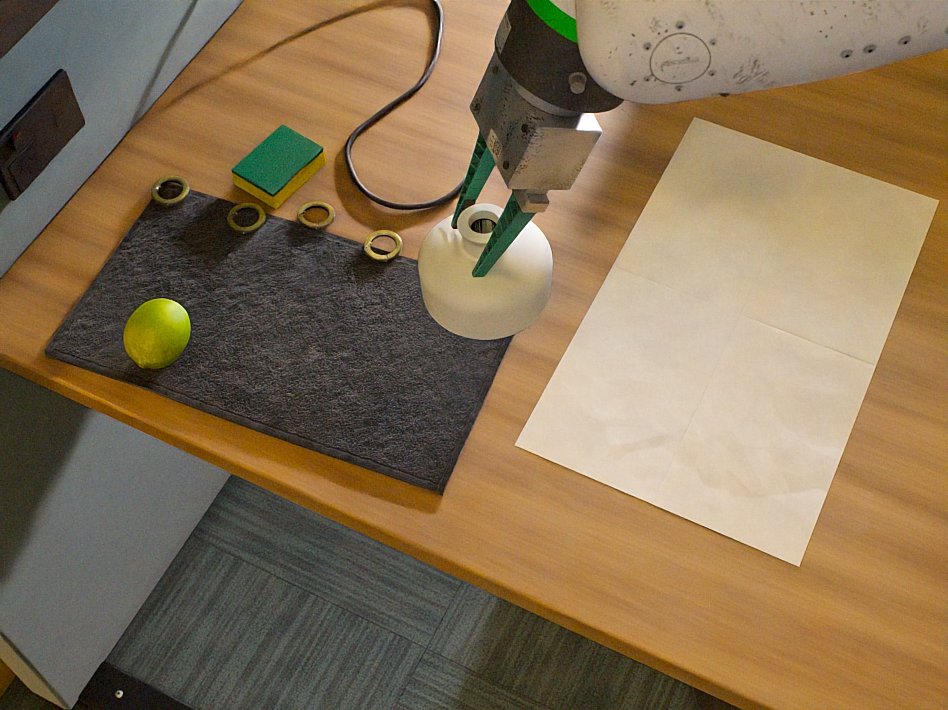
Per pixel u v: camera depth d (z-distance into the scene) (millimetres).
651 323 1198
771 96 1363
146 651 1790
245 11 1441
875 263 1237
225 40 1415
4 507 1398
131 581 1762
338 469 1114
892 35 645
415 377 1162
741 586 1052
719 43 645
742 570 1059
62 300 1217
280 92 1370
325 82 1378
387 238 1258
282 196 1277
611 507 1092
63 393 1184
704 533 1078
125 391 1160
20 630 1532
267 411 1143
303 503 1118
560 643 1794
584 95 831
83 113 1261
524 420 1141
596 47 658
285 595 1836
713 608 1041
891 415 1142
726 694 1012
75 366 1175
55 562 1548
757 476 1108
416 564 1862
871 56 657
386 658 1783
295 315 1201
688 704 1744
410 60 1396
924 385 1159
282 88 1373
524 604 1062
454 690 1757
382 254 1241
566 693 1754
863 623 1033
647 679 1764
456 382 1159
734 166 1307
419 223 1268
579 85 814
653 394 1155
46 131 1205
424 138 1332
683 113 1350
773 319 1200
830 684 1005
